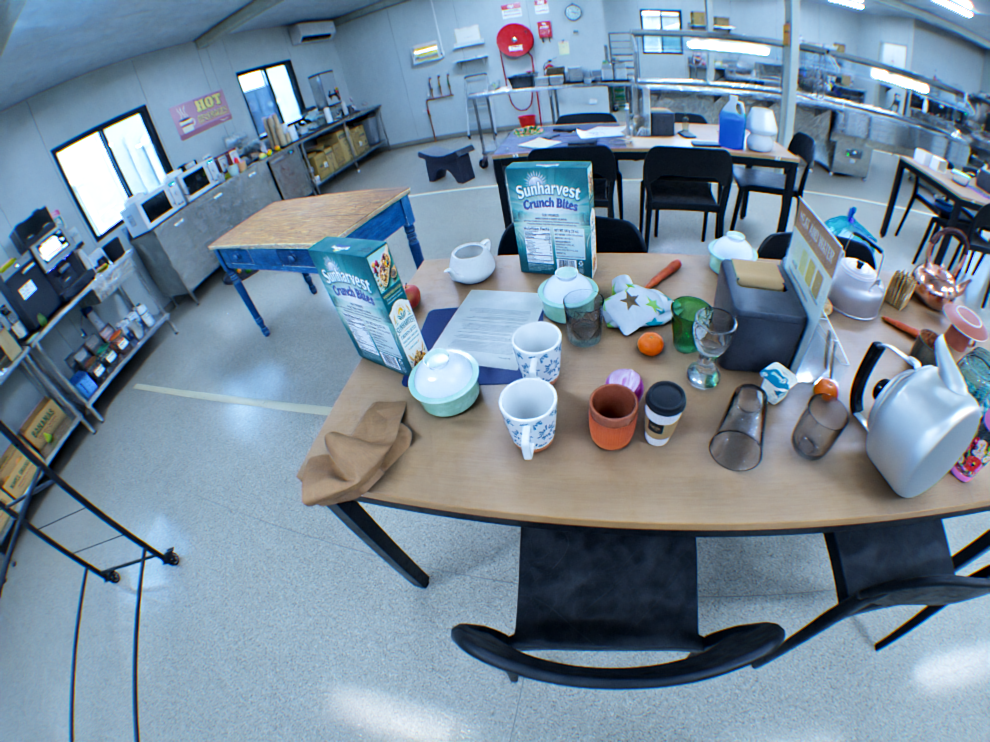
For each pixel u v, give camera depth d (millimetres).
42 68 1174
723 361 710
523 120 5581
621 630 658
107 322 2663
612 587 729
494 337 905
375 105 5842
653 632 640
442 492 645
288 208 2112
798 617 877
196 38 2795
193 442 1900
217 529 1465
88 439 2128
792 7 1841
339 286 767
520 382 657
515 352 722
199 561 1350
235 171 3444
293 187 4343
